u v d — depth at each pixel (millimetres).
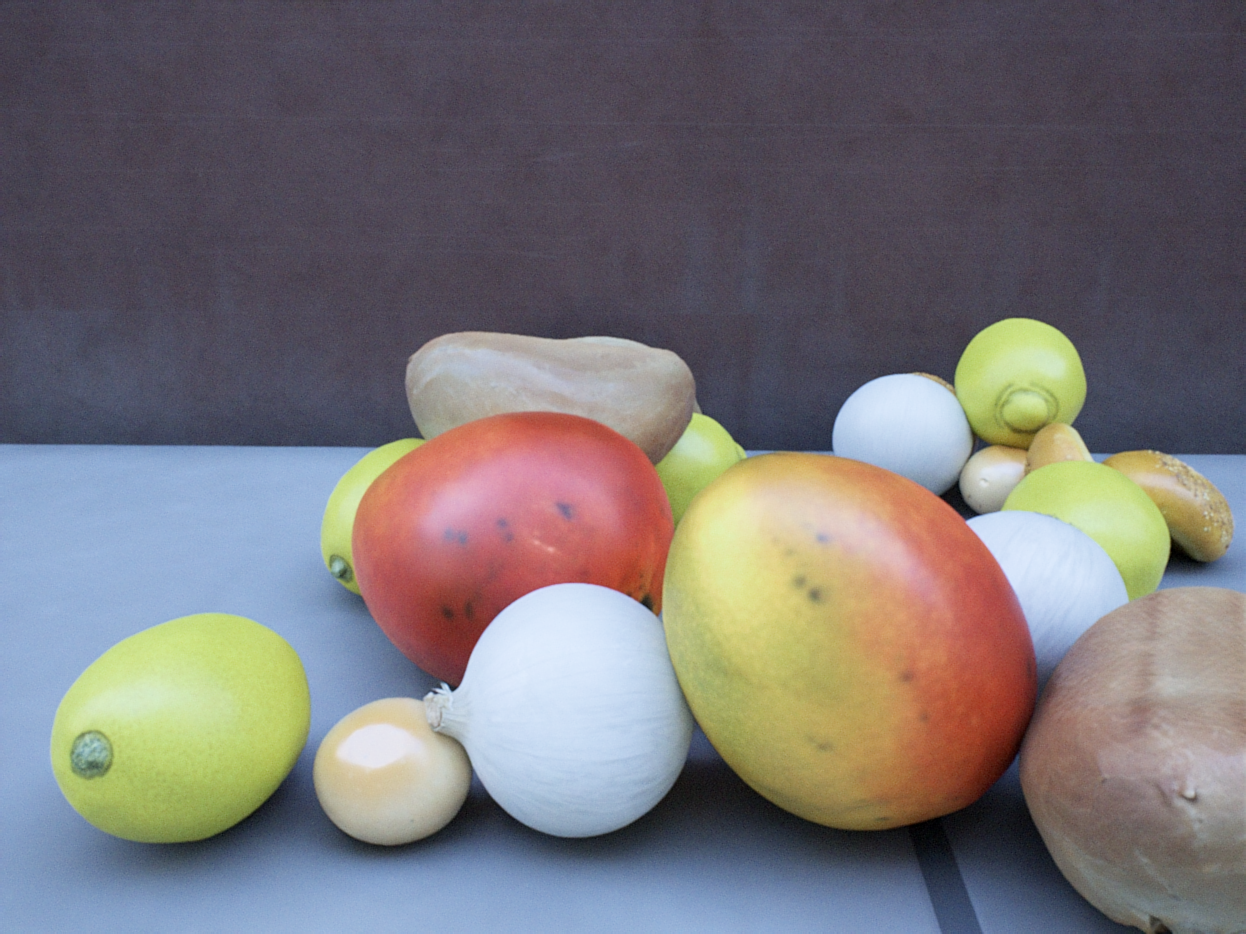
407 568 423
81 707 334
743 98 717
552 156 734
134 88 733
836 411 779
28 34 725
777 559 312
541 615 353
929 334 759
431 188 744
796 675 311
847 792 326
